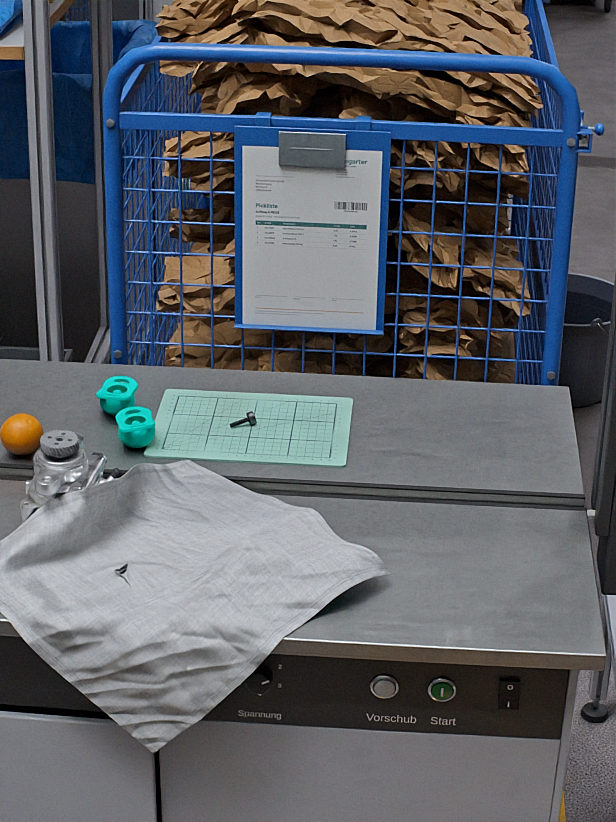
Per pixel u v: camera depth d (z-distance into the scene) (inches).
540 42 122.23
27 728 69.46
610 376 71.92
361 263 100.72
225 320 117.98
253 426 80.22
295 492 74.91
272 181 98.57
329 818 71.00
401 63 94.56
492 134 96.38
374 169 97.67
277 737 69.14
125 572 67.90
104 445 78.55
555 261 99.53
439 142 99.09
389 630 65.45
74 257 147.82
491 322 106.86
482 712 67.70
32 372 85.36
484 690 67.18
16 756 70.24
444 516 73.25
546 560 70.13
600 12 289.21
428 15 103.84
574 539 71.65
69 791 70.90
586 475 140.88
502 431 80.39
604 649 64.40
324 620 66.01
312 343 105.79
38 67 111.75
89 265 148.07
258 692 67.23
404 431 80.24
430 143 99.98
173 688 65.79
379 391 84.00
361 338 105.79
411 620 66.08
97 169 139.07
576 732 109.81
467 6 109.87
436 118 105.68
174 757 70.10
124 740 69.30
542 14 121.51
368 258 100.52
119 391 80.87
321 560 67.14
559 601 67.37
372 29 96.86
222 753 69.78
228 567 66.85
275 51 94.93
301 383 84.66
